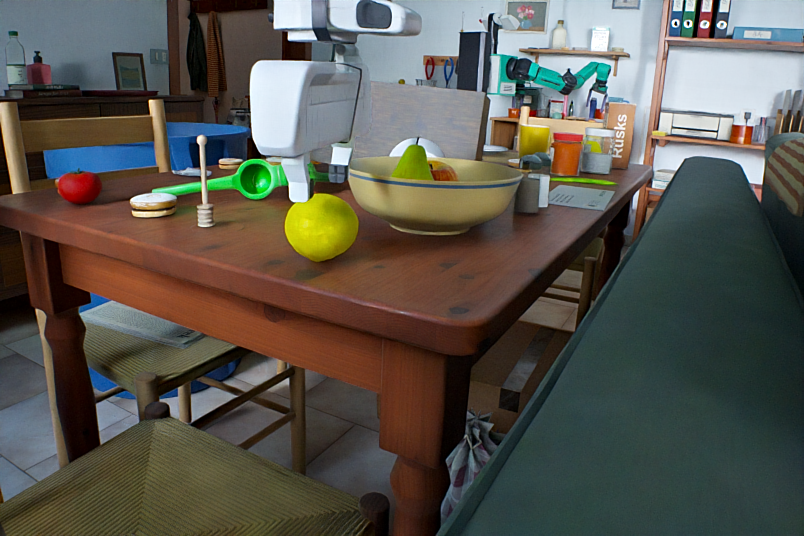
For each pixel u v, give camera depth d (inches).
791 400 9.91
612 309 14.82
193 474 27.16
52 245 31.92
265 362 76.81
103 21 100.55
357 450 58.96
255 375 73.19
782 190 28.22
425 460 21.27
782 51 120.20
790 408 9.61
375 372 22.63
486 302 19.18
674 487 7.57
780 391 10.16
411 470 22.20
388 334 18.77
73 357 34.67
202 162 26.58
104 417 61.47
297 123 17.26
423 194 24.93
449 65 158.61
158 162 51.15
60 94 80.25
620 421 9.16
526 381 53.85
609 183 46.21
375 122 42.40
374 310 18.83
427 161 27.98
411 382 20.76
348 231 21.55
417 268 22.47
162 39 112.64
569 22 141.28
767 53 121.74
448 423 21.15
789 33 109.10
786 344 12.43
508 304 19.65
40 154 78.25
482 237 27.69
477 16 152.33
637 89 137.15
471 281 21.23
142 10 107.24
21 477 50.72
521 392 51.84
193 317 27.39
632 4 132.88
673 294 15.18
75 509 24.10
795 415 9.41
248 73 209.85
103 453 28.25
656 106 124.27
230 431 60.85
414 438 21.28
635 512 7.09
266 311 24.83
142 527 23.56
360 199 27.29
